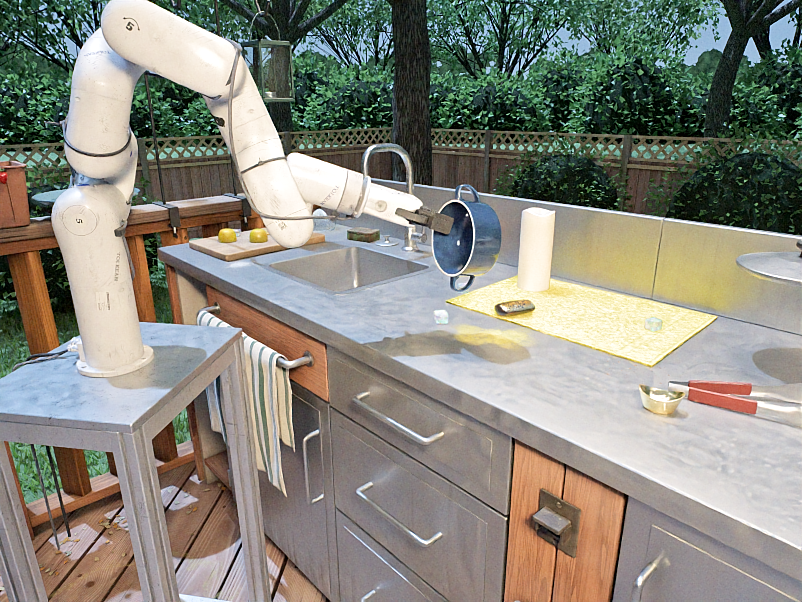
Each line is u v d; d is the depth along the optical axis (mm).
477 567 987
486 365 973
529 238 1297
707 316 1168
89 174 885
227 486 1940
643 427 784
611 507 752
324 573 1461
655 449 734
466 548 998
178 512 1960
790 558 580
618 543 766
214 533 1862
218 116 897
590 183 7422
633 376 929
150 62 794
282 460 1494
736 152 6413
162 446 2090
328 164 969
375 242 1822
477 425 908
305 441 1285
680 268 1221
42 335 1723
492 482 913
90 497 1933
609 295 1304
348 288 1810
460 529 999
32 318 1713
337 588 1430
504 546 929
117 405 872
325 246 1799
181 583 1669
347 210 984
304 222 920
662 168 7073
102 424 829
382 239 1883
